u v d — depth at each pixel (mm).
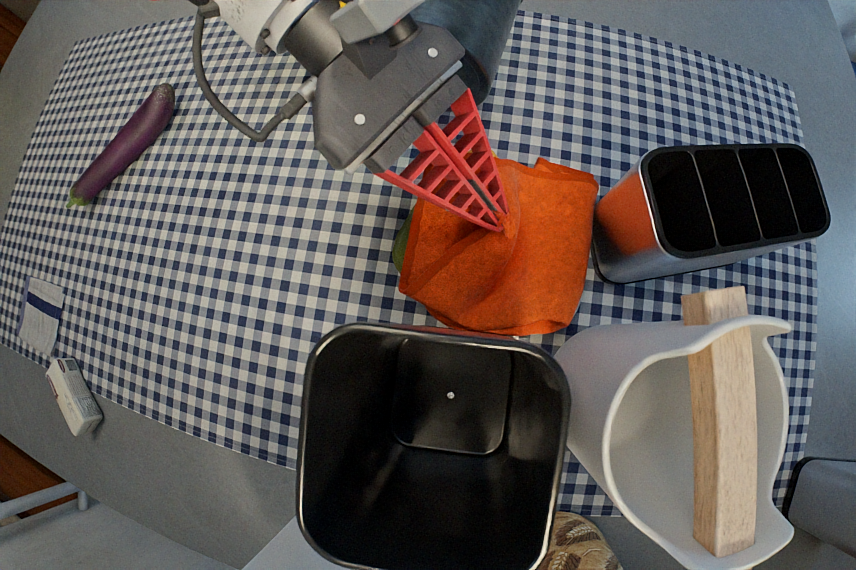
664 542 137
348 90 177
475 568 138
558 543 248
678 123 369
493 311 309
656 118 370
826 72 392
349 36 137
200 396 324
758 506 143
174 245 349
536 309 282
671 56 385
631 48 386
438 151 220
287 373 329
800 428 315
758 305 338
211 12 142
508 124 367
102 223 355
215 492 309
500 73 377
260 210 354
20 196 365
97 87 391
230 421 321
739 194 233
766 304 338
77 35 417
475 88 311
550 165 344
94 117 382
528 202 333
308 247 348
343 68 172
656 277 333
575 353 262
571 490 312
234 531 302
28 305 328
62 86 396
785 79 386
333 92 173
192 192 359
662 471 229
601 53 383
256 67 384
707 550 130
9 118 394
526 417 213
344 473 186
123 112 381
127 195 360
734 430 133
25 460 493
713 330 130
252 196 357
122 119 379
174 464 312
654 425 295
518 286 306
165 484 308
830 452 310
